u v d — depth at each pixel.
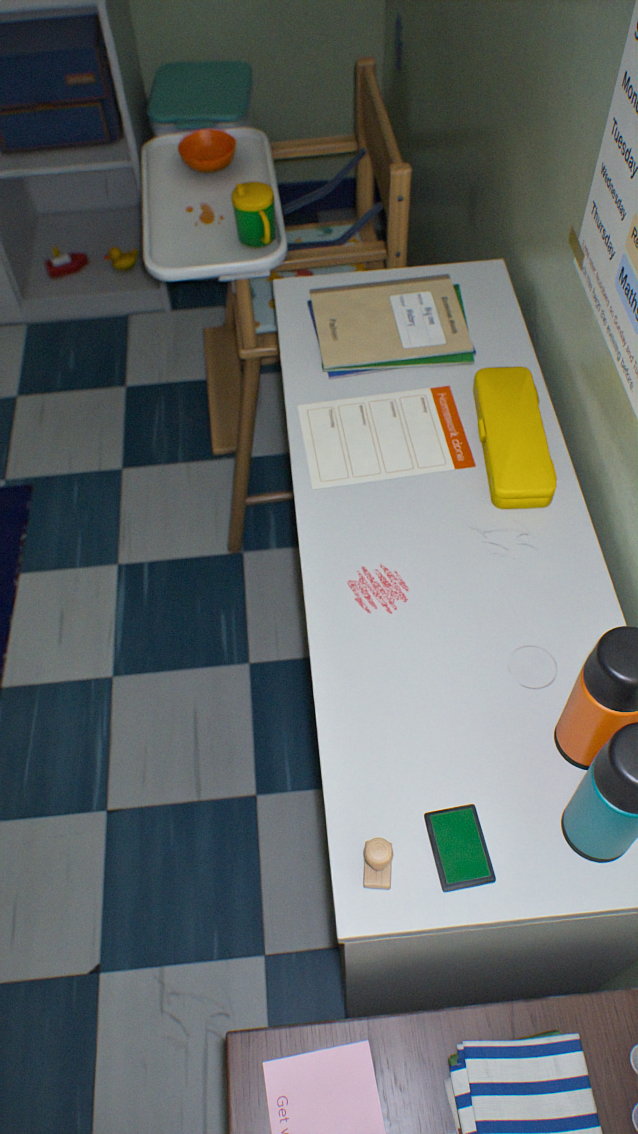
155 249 1.556
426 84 1.929
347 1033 0.875
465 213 1.673
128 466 2.284
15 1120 1.475
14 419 2.393
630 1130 0.822
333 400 1.200
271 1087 0.850
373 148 1.635
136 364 2.498
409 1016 0.882
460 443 1.147
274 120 2.625
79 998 1.577
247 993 1.572
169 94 2.314
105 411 2.398
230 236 1.570
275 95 2.565
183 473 2.264
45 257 2.647
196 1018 1.553
